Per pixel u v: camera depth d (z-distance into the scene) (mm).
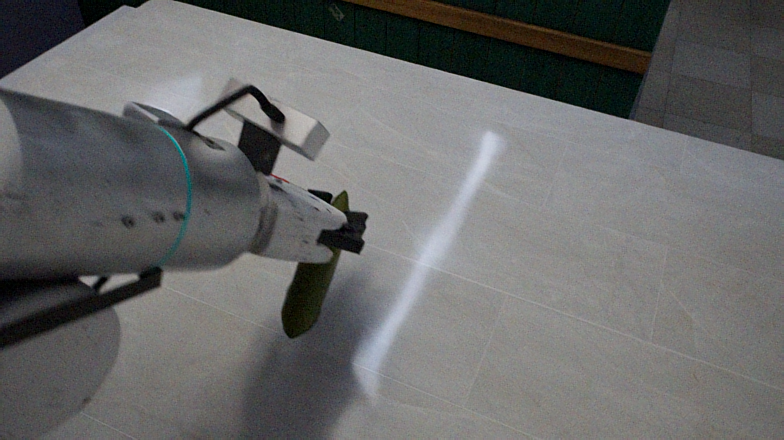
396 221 768
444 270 715
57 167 309
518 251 740
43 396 356
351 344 640
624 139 903
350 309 671
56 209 309
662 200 813
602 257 738
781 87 2546
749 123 2359
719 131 2315
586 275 718
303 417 582
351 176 823
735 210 805
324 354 631
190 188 388
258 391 599
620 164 862
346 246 548
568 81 1484
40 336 338
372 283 698
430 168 841
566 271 721
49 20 1763
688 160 874
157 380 603
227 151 440
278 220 480
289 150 856
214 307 666
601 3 1341
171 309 663
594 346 650
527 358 636
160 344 632
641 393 613
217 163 419
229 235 429
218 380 606
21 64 1680
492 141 888
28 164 295
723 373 633
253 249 488
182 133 416
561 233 764
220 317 658
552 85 1508
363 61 1025
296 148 465
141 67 988
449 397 602
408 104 944
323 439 568
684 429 588
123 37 1050
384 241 743
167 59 1007
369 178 822
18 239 299
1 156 287
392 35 1604
